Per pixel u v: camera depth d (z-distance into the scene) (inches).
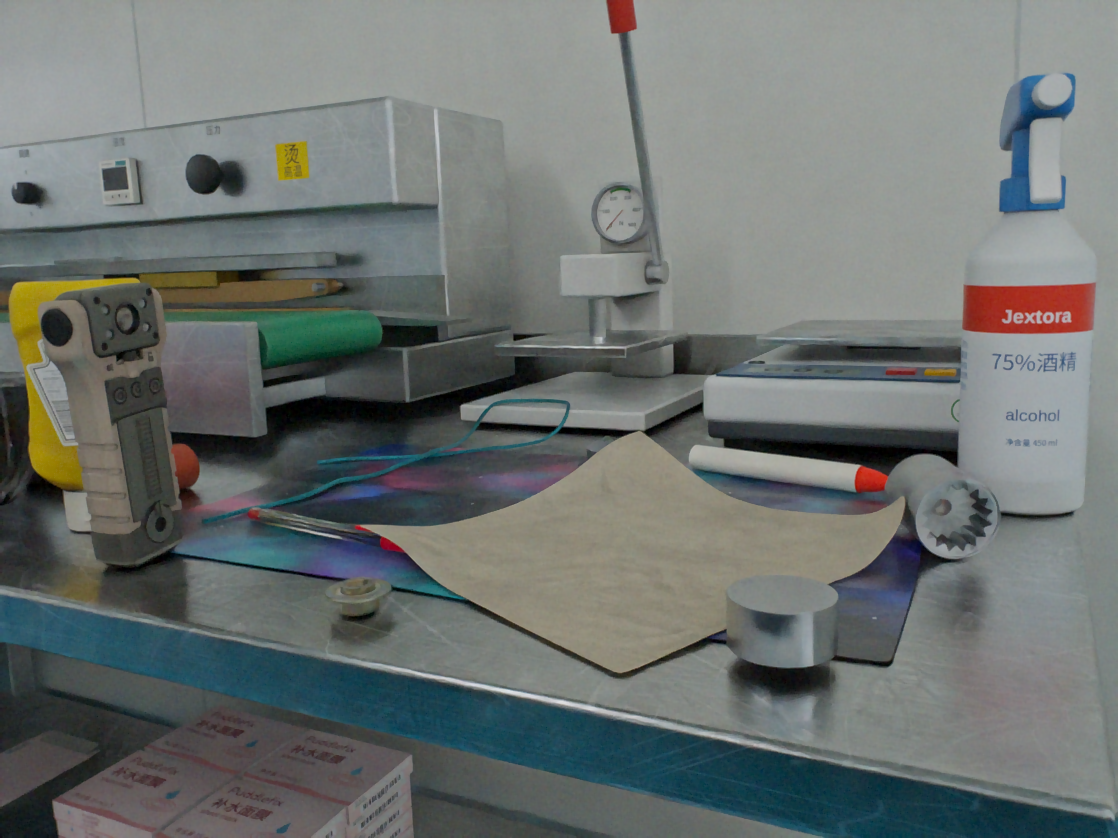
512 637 14.83
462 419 33.53
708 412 27.95
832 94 37.21
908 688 12.67
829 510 21.05
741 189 39.41
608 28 40.85
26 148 42.66
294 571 18.40
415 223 37.52
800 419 26.75
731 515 20.40
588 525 20.35
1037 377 19.70
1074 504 20.30
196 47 51.34
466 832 46.38
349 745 46.07
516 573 17.51
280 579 17.96
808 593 13.48
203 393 30.22
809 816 11.36
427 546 18.31
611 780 12.54
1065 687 12.54
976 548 17.65
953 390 24.84
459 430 32.81
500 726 13.22
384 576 17.67
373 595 15.73
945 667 13.25
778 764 11.43
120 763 45.16
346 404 39.74
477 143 39.02
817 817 11.32
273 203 36.79
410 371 35.45
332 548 19.60
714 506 21.39
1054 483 20.04
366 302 38.39
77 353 17.45
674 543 18.96
